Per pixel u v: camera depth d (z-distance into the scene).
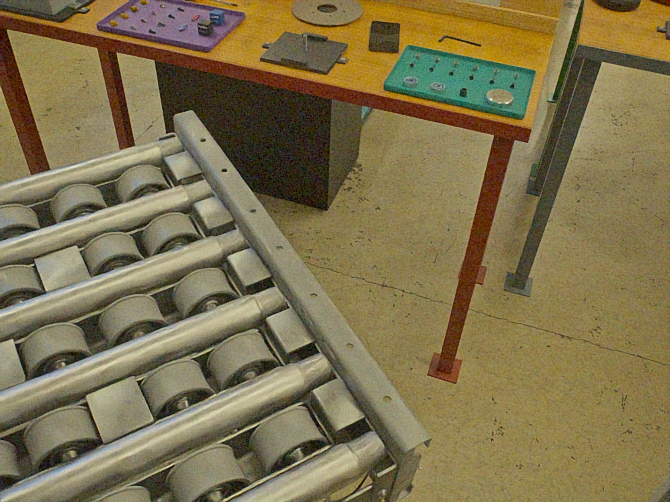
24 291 1.148
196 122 1.421
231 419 0.984
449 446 1.794
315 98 2.171
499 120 1.330
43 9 1.572
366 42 1.550
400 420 0.965
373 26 1.593
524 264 2.152
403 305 2.160
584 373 1.989
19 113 1.848
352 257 2.313
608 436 1.834
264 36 1.552
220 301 1.183
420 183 2.634
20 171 2.589
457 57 1.496
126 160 1.363
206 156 1.345
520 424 1.853
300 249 2.331
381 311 2.137
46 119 2.860
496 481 1.725
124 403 0.999
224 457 0.947
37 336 1.053
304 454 1.018
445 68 1.469
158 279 1.167
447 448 1.790
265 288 1.239
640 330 2.121
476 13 1.655
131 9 1.613
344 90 1.402
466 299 1.732
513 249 2.376
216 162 1.334
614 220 2.517
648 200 2.616
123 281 1.140
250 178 2.510
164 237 1.225
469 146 2.836
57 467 0.910
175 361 1.036
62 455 0.961
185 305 1.143
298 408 1.005
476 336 2.078
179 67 2.276
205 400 1.026
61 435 0.939
